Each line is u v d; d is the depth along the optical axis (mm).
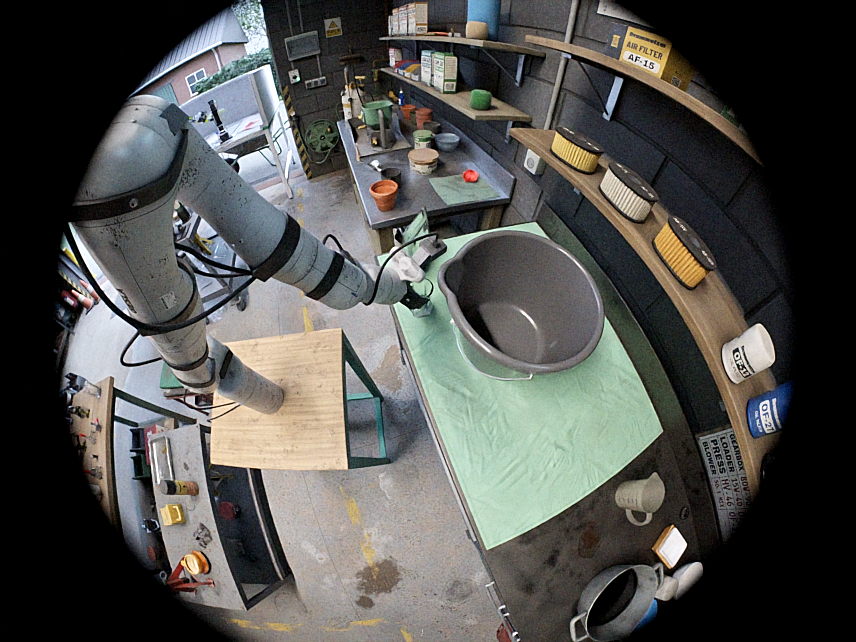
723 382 240
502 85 784
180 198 156
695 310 300
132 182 71
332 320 1750
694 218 370
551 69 536
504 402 633
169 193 103
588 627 275
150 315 163
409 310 758
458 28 770
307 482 1245
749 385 226
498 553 450
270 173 2848
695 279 298
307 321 1744
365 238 2125
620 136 469
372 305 1807
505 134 937
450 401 636
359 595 919
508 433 595
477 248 574
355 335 1697
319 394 655
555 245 564
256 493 1090
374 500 1220
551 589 383
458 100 795
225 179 170
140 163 69
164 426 1088
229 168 170
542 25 432
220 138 1584
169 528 599
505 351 693
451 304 481
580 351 443
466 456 570
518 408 624
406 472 1302
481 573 1002
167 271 146
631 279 635
